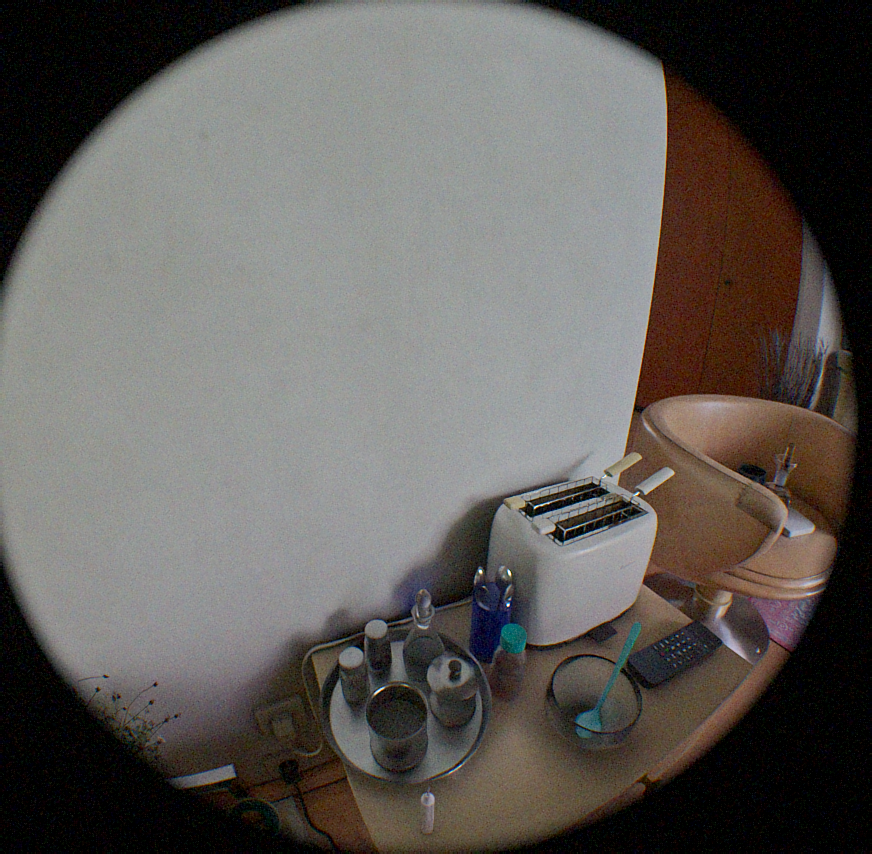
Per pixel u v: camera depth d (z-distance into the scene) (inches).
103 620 17.04
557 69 17.65
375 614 24.68
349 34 13.49
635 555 21.78
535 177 19.30
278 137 14.01
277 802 26.55
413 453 21.76
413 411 20.85
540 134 18.58
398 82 15.03
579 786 14.88
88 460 14.78
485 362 21.82
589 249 22.38
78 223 12.02
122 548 16.50
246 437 17.48
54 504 14.60
